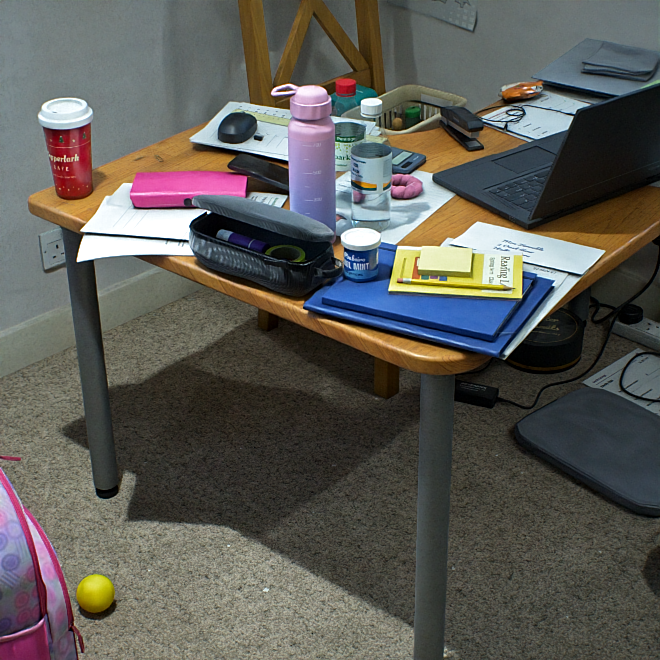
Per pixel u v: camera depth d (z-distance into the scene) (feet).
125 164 7.915
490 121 8.369
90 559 8.039
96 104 9.619
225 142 8.013
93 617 7.601
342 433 9.151
